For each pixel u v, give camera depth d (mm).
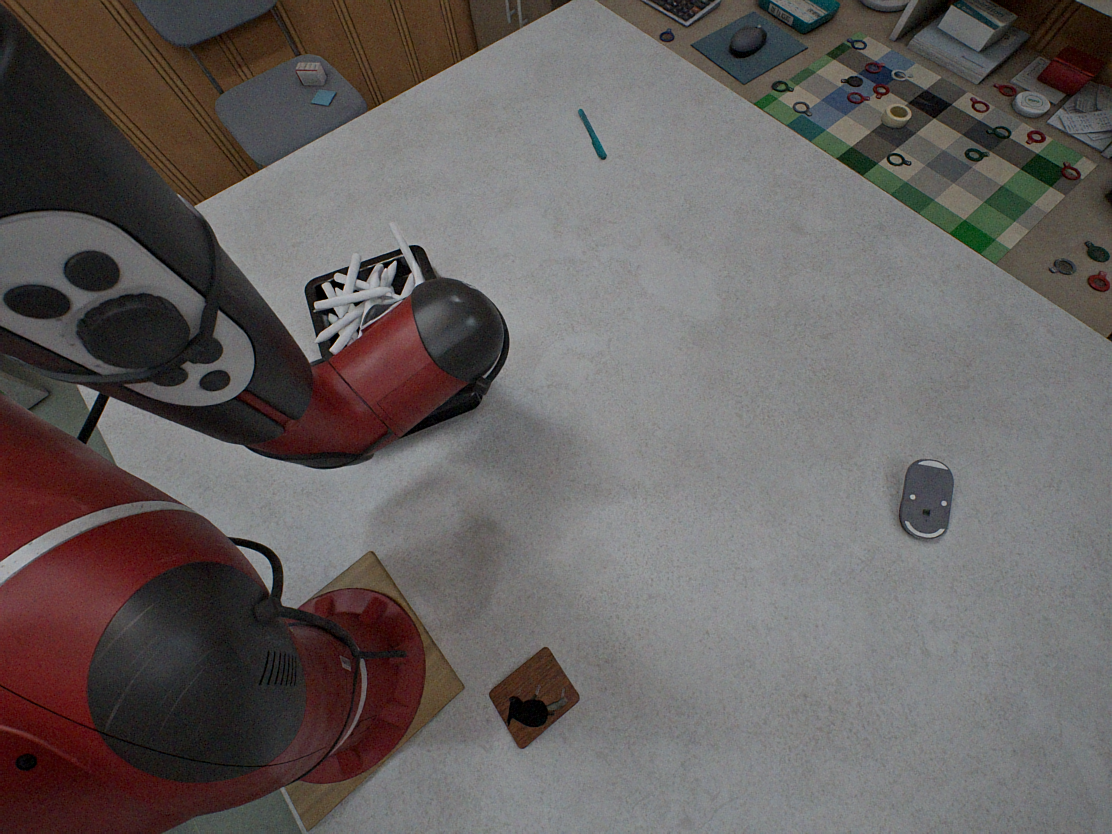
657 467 646
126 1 1327
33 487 263
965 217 903
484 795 514
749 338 717
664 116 901
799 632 567
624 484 638
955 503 619
